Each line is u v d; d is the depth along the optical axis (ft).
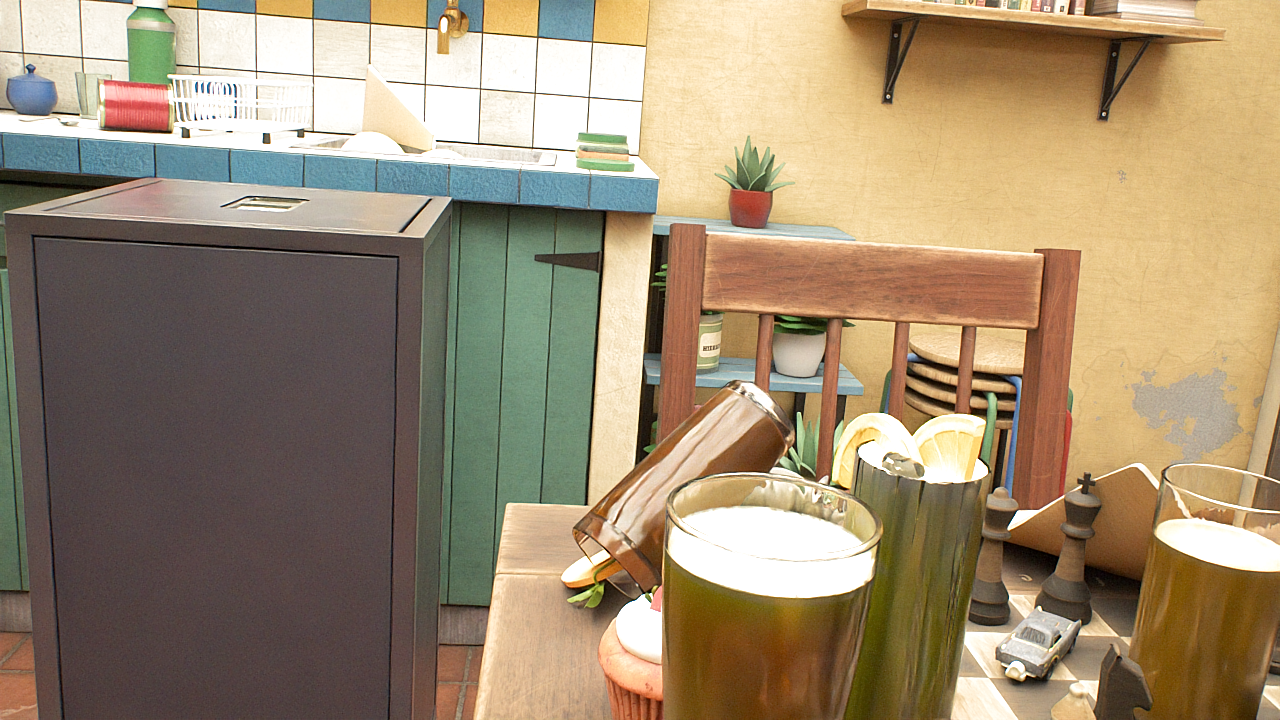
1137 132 7.830
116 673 3.961
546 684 1.787
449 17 6.637
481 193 5.699
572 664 1.856
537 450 6.265
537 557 2.265
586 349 6.141
